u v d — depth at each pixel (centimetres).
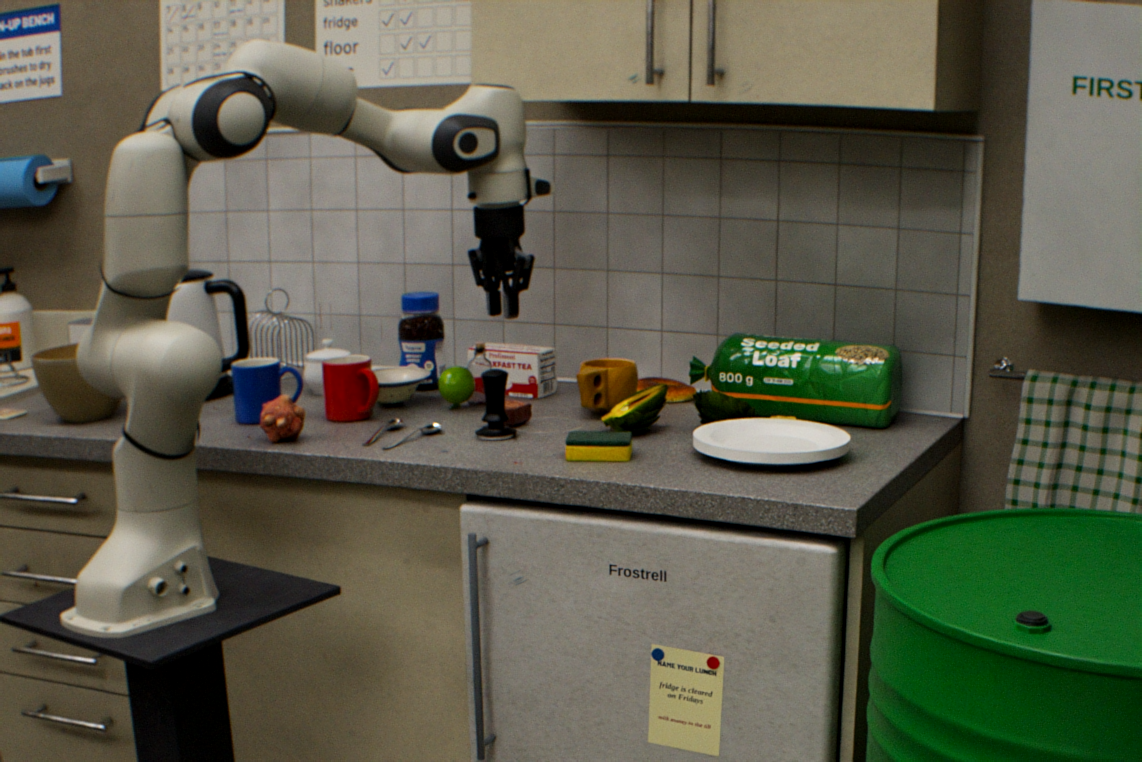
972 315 246.0
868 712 190.2
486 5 222.9
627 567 215.8
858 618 211.3
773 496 205.8
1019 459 245.5
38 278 308.0
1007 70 229.4
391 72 263.8
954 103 217.5
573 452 221.0
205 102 180.8
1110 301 224.2
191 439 199.1
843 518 202.3
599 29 218.9
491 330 276.4
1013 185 236.5
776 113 244.7
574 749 230.2
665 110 250.6
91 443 240.5
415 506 228.5
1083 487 243.9
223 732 218.3
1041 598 176.7
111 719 266.7
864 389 240.4
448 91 261.9
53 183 293.0
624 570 216.1
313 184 276.9
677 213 256.3
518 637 226.2
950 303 246.7
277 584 215.6
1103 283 223.5
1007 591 178.7
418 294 264.2
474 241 270.7
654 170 254.6
